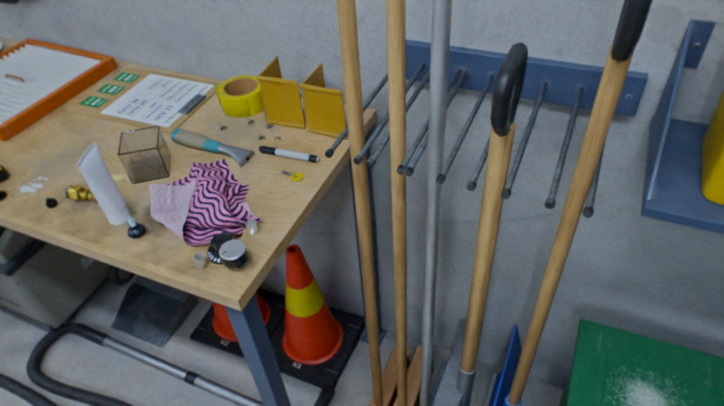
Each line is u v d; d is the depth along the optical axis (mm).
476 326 1101
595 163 744
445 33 706
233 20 1220
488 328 1600
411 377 1591
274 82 1114
